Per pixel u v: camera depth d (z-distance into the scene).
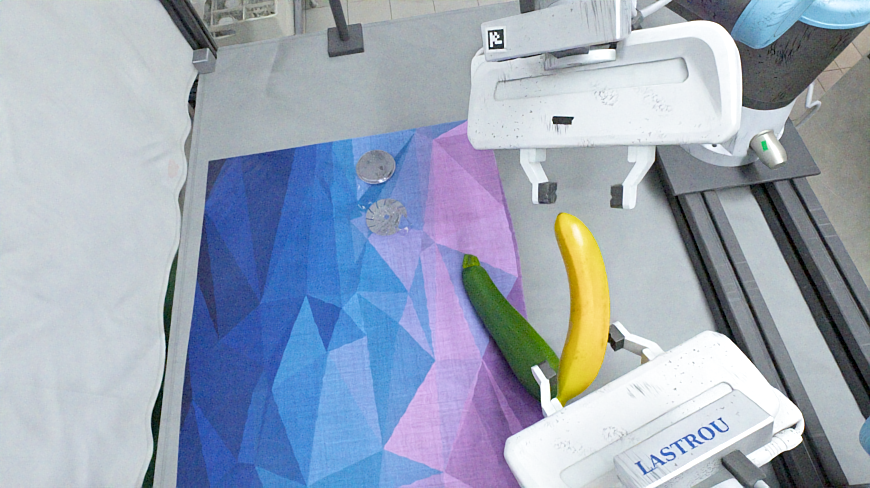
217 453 0.519
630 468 0.258
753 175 0.555
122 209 0.532
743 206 0.590
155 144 0.614
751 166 0.560
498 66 0.365
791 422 0.314
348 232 0.620
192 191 0.671
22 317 0.388
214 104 0.736
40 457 0.387
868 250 1.038
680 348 0.354
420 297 0.575
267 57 0.769
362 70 0.739
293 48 0.773
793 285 0.544
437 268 0.589
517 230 0.602
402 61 0.740
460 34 0.754
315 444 0.515
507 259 0.586
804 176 0.552
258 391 0.544
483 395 0.521
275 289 0.595
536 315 0.555
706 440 0.255
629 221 0.594
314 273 0.600
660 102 0.298
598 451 0.325
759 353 0.478
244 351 0.565
